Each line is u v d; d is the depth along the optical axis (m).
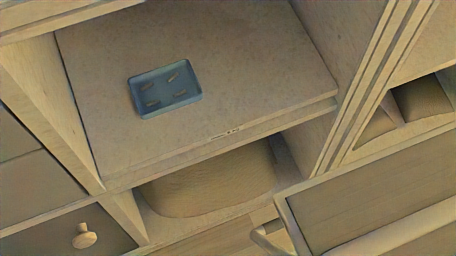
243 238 0.971
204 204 0.918
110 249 0.853
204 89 0.635
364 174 0.535
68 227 0.672
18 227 0.596
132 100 0.628
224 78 0.643
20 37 0.309
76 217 0.651
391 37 0.531
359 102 0.674
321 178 0.535
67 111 0.542
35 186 0.522
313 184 0.533
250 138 0.647
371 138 1.000
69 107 0.568
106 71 0.646
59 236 0.690
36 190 0.531
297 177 0.986
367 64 0.572
